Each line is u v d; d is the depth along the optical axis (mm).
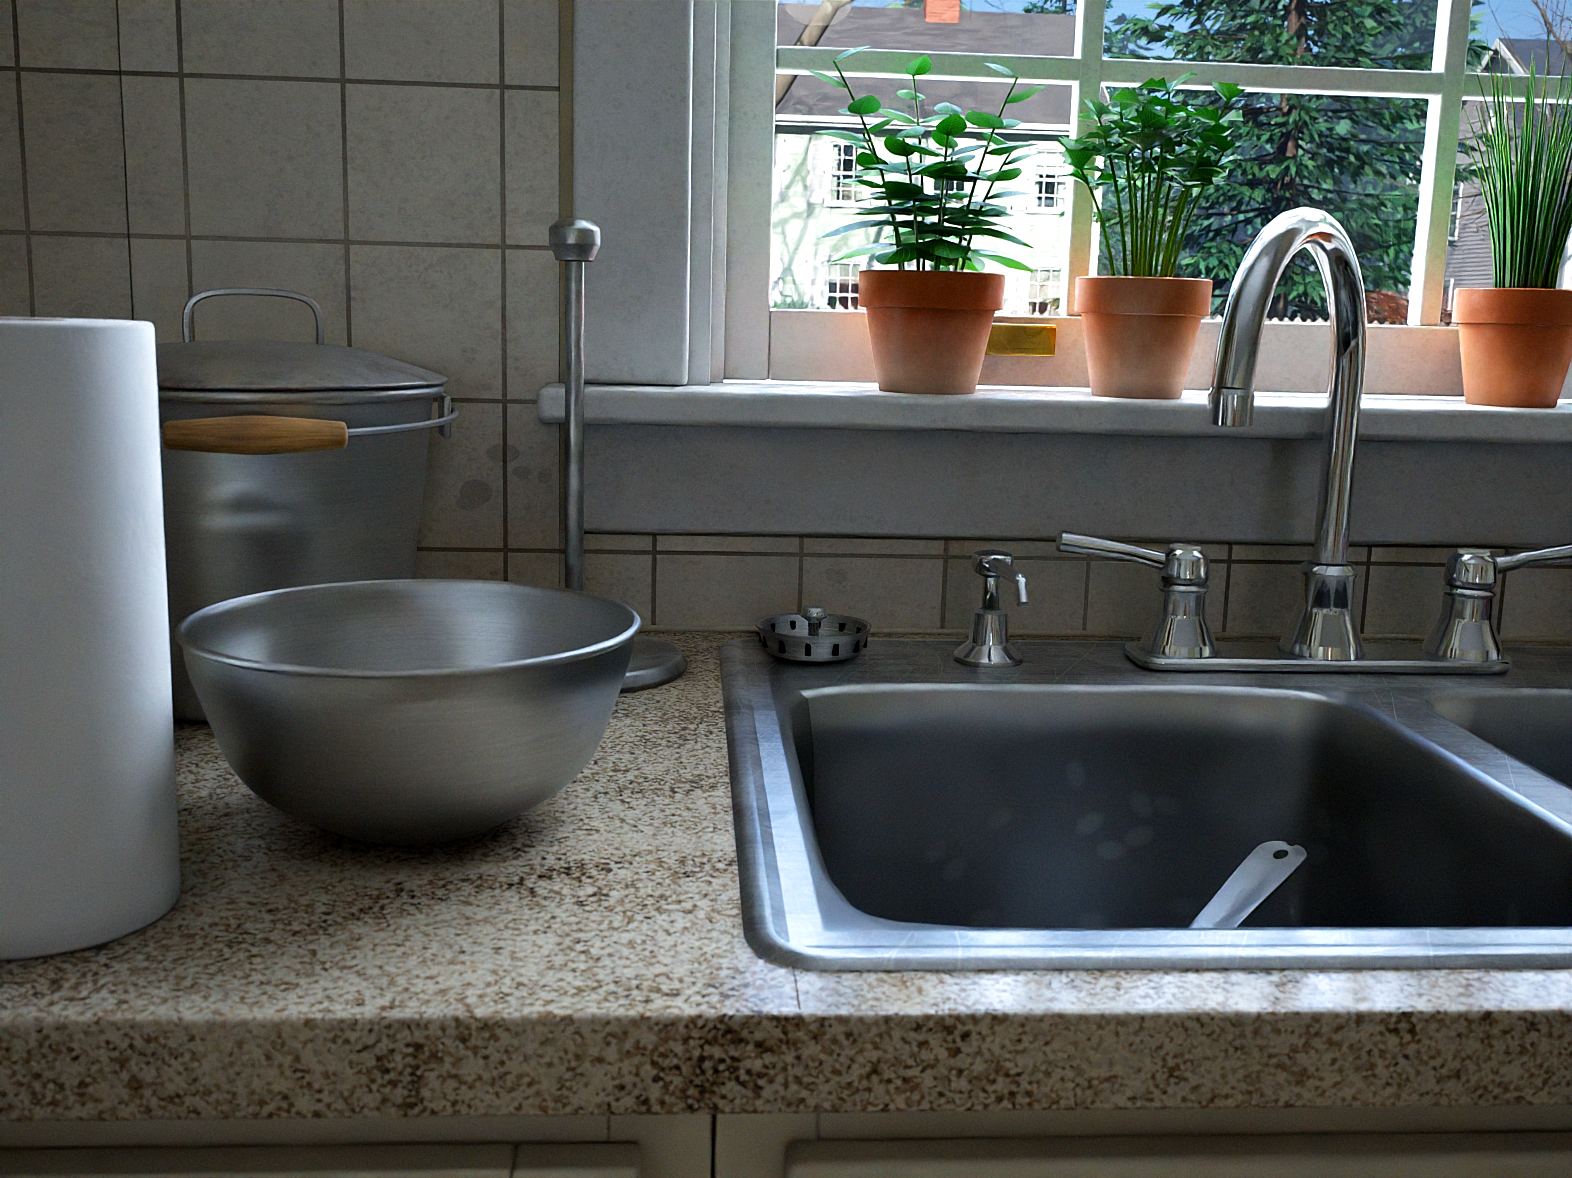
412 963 551
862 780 974
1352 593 1042
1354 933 595
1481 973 567
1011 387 1293
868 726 970
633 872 645
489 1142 556
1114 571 1144
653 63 1047
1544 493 1148
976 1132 568
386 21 1040
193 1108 510
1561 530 1154
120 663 551
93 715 544
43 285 1056
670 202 1064
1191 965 564
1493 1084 542
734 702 912
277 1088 511
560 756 654
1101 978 554
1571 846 721
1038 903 997
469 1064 514
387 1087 514
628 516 1104
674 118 1054
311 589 761
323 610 766
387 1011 514
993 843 989
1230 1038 532
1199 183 1074
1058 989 544
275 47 1038
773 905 604
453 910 600
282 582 830
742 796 737
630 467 1098
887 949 565
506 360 1086
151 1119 511
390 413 849
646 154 1057
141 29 1030
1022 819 988
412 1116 517
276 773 625
